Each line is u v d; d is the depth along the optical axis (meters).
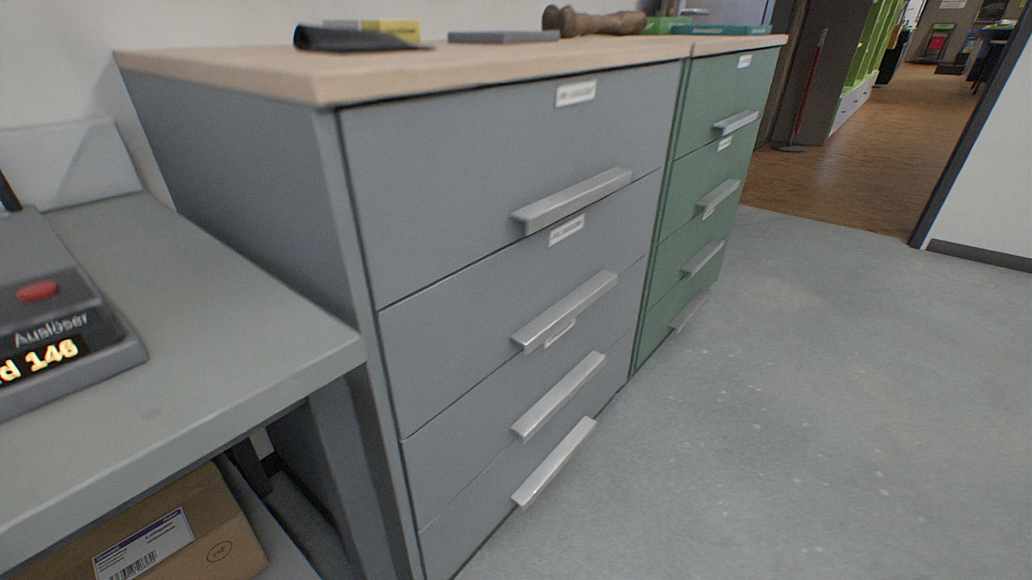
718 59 1.035
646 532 1.029
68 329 0.315
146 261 0.509
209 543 0.672
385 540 0.583
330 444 0.454
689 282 1.511
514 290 0.692
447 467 0.712
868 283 2.011
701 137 1.123
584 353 0.997
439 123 0.473
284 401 0.349
